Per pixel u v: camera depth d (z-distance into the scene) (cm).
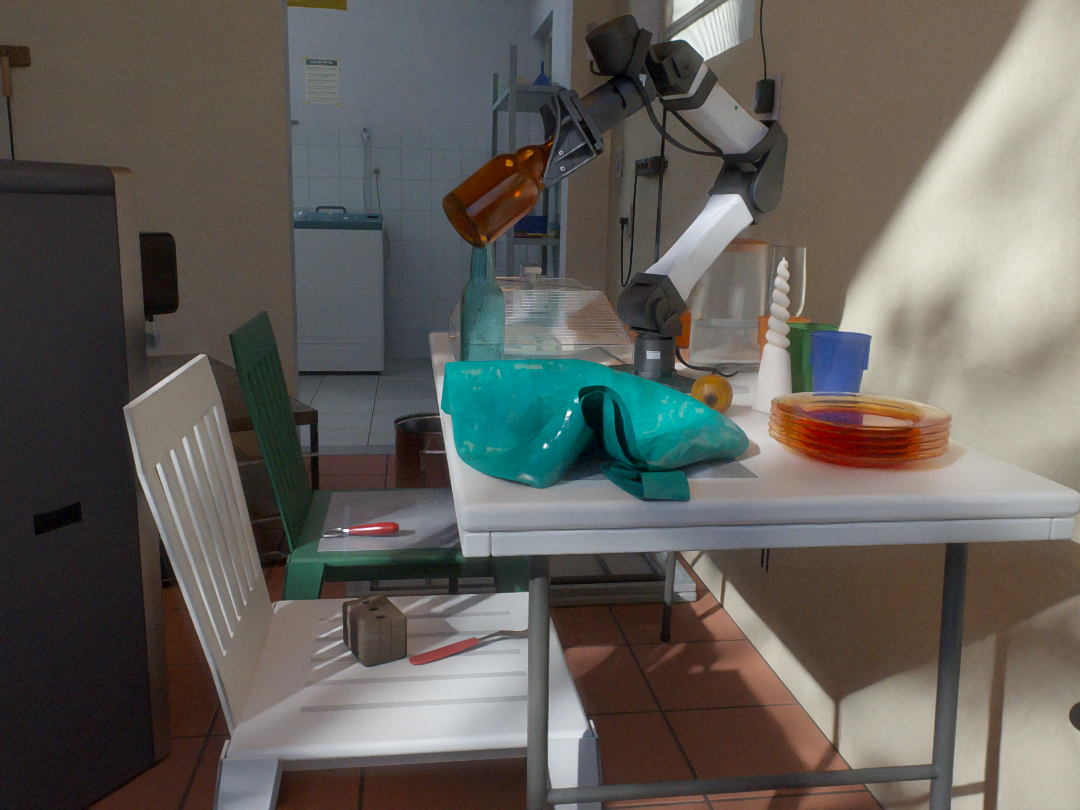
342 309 555.1
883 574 160.0
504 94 450.5
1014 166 124.8
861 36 166.5
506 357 167.6
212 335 365.8
